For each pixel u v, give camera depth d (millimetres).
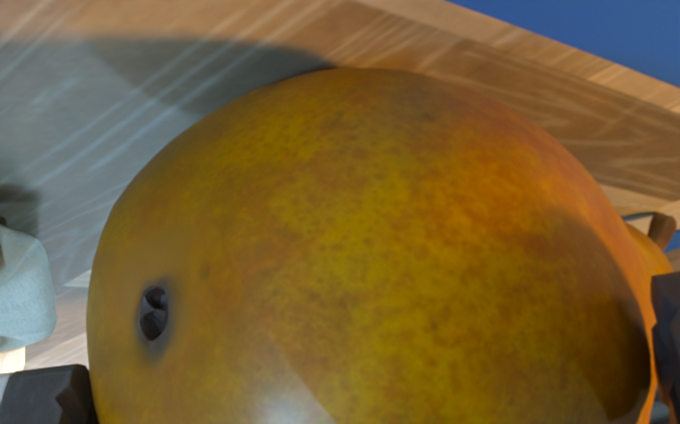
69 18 123
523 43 142
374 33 135
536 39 141
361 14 130
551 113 168
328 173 114
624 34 142
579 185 121
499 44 142
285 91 128
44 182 172
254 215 115
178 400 118
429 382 106
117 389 131
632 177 204
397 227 109
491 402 106
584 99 163
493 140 116
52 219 189
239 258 114
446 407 106
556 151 123
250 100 131
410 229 109
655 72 155
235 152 123
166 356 123
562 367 109
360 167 113
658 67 153
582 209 118
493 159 114
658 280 114
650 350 125
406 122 117
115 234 136
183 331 120
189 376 117
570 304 111
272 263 112
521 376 107
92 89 142
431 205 110
